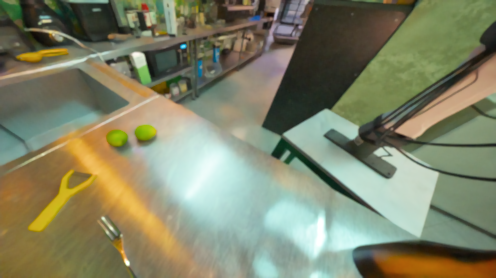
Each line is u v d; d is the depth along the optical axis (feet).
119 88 2.051
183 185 1.064
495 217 3.054
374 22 2.626
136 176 1.091
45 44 2.935
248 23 7.616
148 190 1.022
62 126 2.613
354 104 3.413
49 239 0.796
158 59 4.301
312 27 3.160
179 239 0.833
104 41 3.558
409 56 2.563
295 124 4.675
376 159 1.468
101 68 2.451
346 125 1.898
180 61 5.029
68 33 3.091
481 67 0.746
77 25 3.250
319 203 1.033
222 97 6.994
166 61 4.571
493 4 1.925
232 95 7.193
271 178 1.152
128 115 1.596
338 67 3.268
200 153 1.285
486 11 1.975
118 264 0.742
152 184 1.055
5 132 2.042
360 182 1.299
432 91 0.874
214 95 7.082
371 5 2.537
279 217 0.950
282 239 0.865
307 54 3.477
